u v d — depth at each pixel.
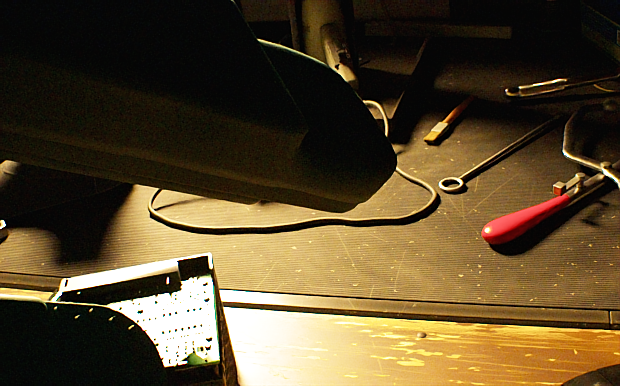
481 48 1.426
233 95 0.091
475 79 1.296
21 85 0.073
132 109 0.082
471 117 1.165
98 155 0.086
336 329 0.755
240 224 0.973
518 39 1.448
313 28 1.264
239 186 0.102
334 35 1.244
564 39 1.422
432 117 1.182
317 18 1.255
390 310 0.787
